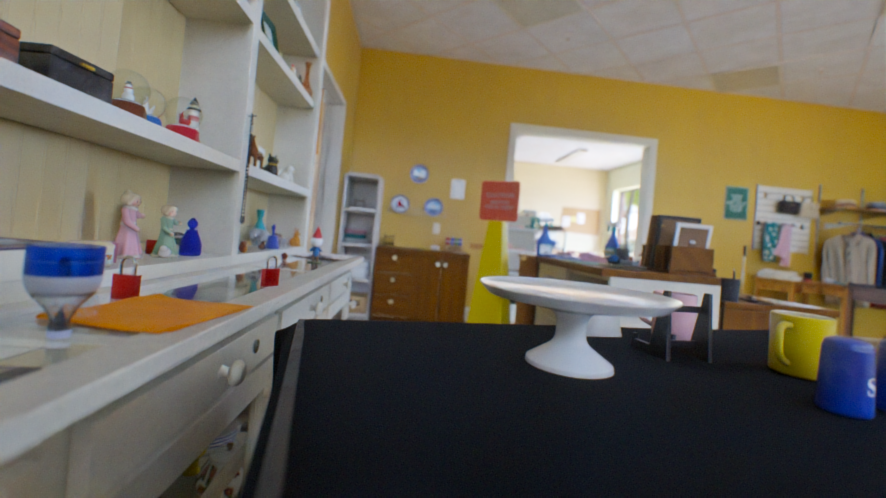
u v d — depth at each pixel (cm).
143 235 111.9
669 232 190.7
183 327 50.0
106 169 96.4
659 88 477.0
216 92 122.6
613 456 34.0
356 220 444.3
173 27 116.6
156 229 117.3
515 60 450.1
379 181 409.9
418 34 411.3
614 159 809.4
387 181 450.3
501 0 338.7
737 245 482.6
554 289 63.8
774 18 331.8
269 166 165.1
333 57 321.6
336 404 38.9
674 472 32.2
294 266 135.9
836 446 39.8
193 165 116.5
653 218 194.8
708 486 30.5
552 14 352.4
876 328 495.8
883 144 499.4
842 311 437.0
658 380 56.1
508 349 65.3
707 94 481.8
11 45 57.5
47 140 80.6
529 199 907.2
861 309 494.5
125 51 99.0
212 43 122.7
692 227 179.6
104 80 72.7
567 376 54.3
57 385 31.5
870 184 497.4
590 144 711.1
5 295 54.2
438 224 453.8
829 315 182.3
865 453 38.7
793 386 59.0
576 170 916.7
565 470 31.2
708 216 480.1
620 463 33.0
